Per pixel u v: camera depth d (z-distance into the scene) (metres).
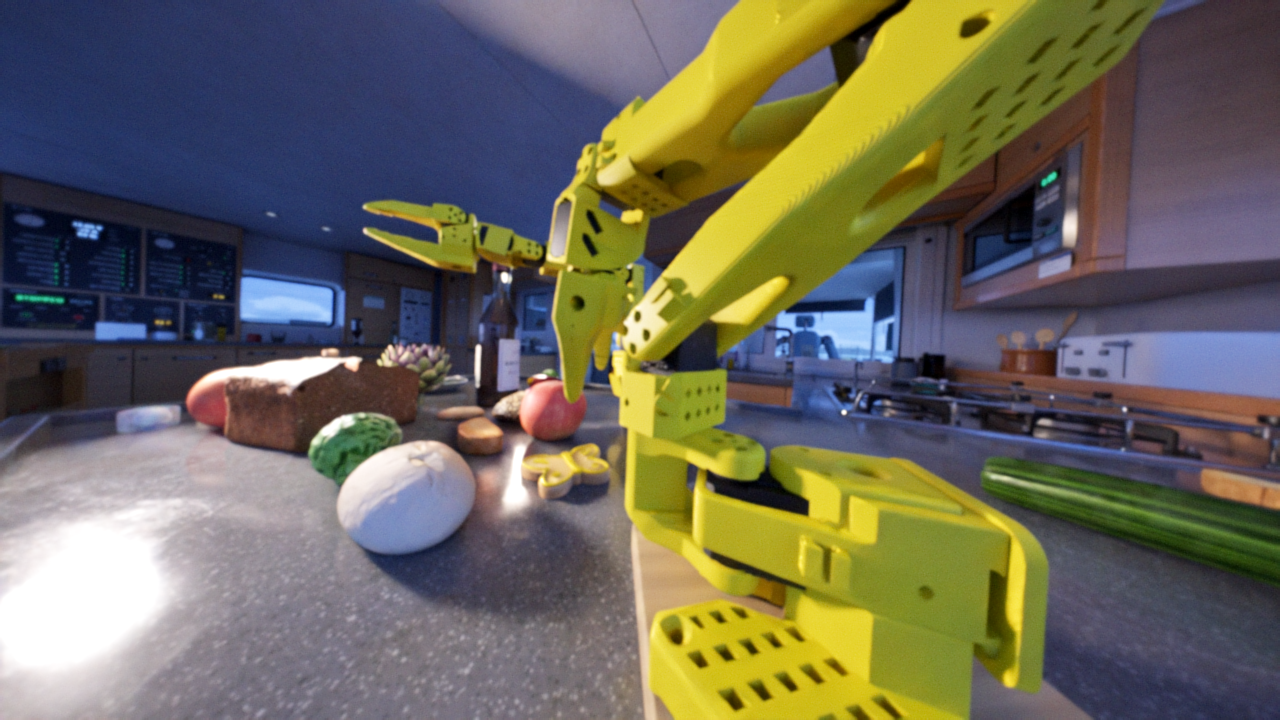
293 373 0.266
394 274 3.052
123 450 0.246
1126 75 0.580
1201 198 0.533
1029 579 0.059
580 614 0.116
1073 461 0.324
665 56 0.808
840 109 0.060
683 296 0.085
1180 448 0.375
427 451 0.176
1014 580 0.061
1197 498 0.159
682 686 0.071
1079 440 0.393
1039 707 0.080
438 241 2.479
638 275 0.403
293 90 1.000
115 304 1.809
